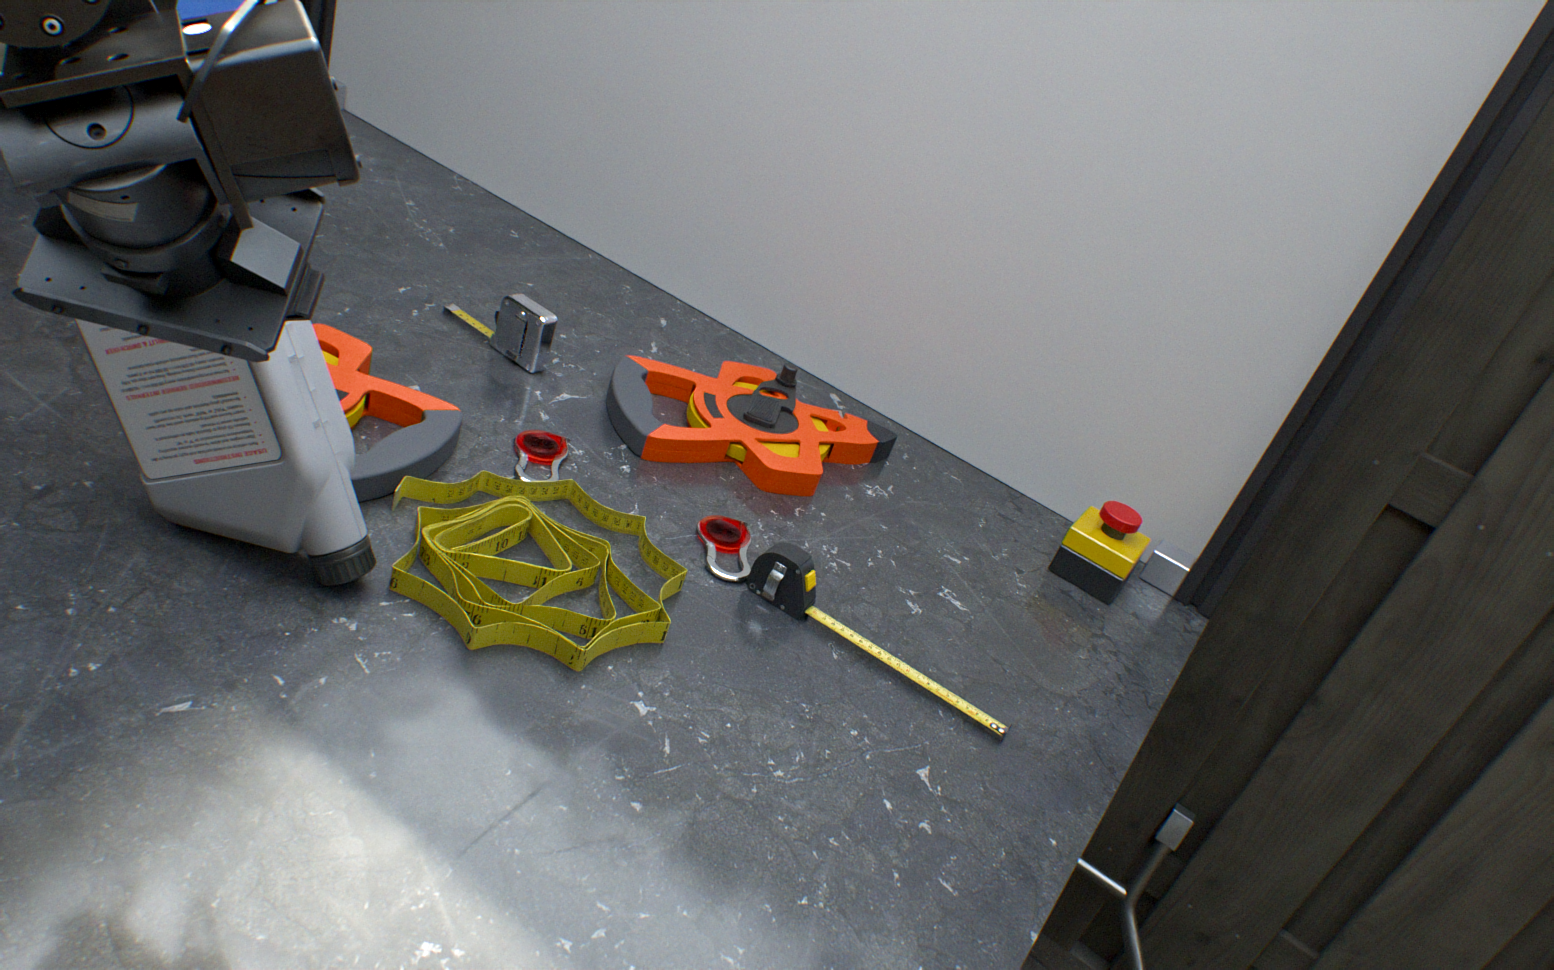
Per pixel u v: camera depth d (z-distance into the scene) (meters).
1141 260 1.133
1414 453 1.318
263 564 0.810
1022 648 1.017
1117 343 1.169
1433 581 1.347
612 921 0.655
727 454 1.128
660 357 1.278
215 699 0.699
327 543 0.783
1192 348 1.133
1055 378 1.213
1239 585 1.468
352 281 1.203
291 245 0.544
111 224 0.470
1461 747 1.417
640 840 0.710
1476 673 1.351
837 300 1.317
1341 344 1.028
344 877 0.626
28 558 0.747
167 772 0.647
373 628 0.791
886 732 0.866
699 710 0.823
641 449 1.081
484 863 0.661
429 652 0.788
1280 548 1.428
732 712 0.832
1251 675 1.494
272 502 0.768
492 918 0.633
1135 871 1.638
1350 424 1.345
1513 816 1.376
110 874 0.587
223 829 0.628
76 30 0.416
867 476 1.195
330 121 0.470
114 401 0.770
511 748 0.739
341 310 1.145
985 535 1.168
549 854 0.680
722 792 0.764
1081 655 1.037
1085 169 1.134
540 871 0.668
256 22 0.469
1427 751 1.406
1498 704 1.380
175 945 0.567
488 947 0.618
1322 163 1.028
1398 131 0.991
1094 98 1.109
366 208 1.367
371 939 0.601
